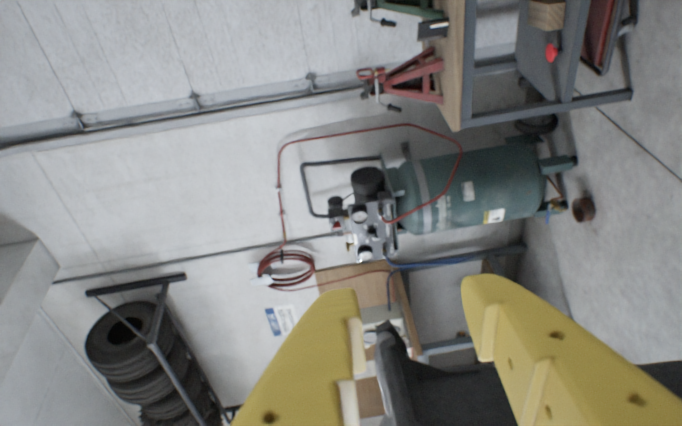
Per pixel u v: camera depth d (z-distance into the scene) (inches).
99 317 120.12
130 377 104.79
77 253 106.82
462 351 147.53
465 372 46.41
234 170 98.15
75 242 104.87
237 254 112.45
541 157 100.87
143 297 117.59
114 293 115.64
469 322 2.73
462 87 64.46
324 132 95.08
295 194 103.64
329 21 79.83
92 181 95.99
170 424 120.88
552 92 70.01
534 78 75.04
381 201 82.40
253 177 99.72
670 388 41.48
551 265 105.10
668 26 59.08
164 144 92.75
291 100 86.44
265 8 77.47
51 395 116.20
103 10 75.02
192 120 86.48
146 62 80.67
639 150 68.70
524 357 2.18
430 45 72.75
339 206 92.40
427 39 62.98
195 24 77.78
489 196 86.20
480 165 86.85
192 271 114.14
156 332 101.90
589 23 67.34
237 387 145.66
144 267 110.78
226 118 86.98
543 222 105.40
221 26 78.42
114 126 87.58
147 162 94.75
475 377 45.90
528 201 87.32
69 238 104.02
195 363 126.90
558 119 90.81
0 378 85.34
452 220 88.16
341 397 2.12
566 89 66.47
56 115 84.64
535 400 2.23
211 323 126.38
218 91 85.15
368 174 91.04
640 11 63.60
